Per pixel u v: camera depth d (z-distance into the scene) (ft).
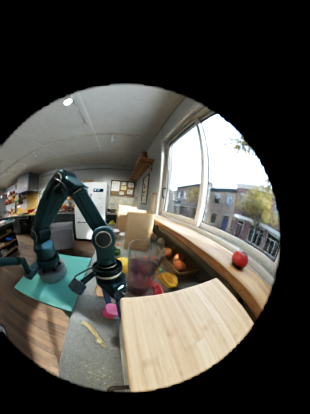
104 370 0.205
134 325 0.281
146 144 4.053
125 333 0.245
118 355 0.375
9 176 3.528
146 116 1.613
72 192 0.584
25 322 1.203
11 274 2.805
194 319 0.264
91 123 2.046
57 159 5.251
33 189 7.212
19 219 7.230
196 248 0.946
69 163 6.818
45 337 1.192
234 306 0.217
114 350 0.422
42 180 7.743
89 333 0.548
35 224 0.686
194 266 1.459
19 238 7.216
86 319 0.689
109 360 0.315
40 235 0.783
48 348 0.841
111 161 7.432
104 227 0.549
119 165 8.341
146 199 5.268
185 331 0.220
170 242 2.553
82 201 0.611
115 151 5.374
